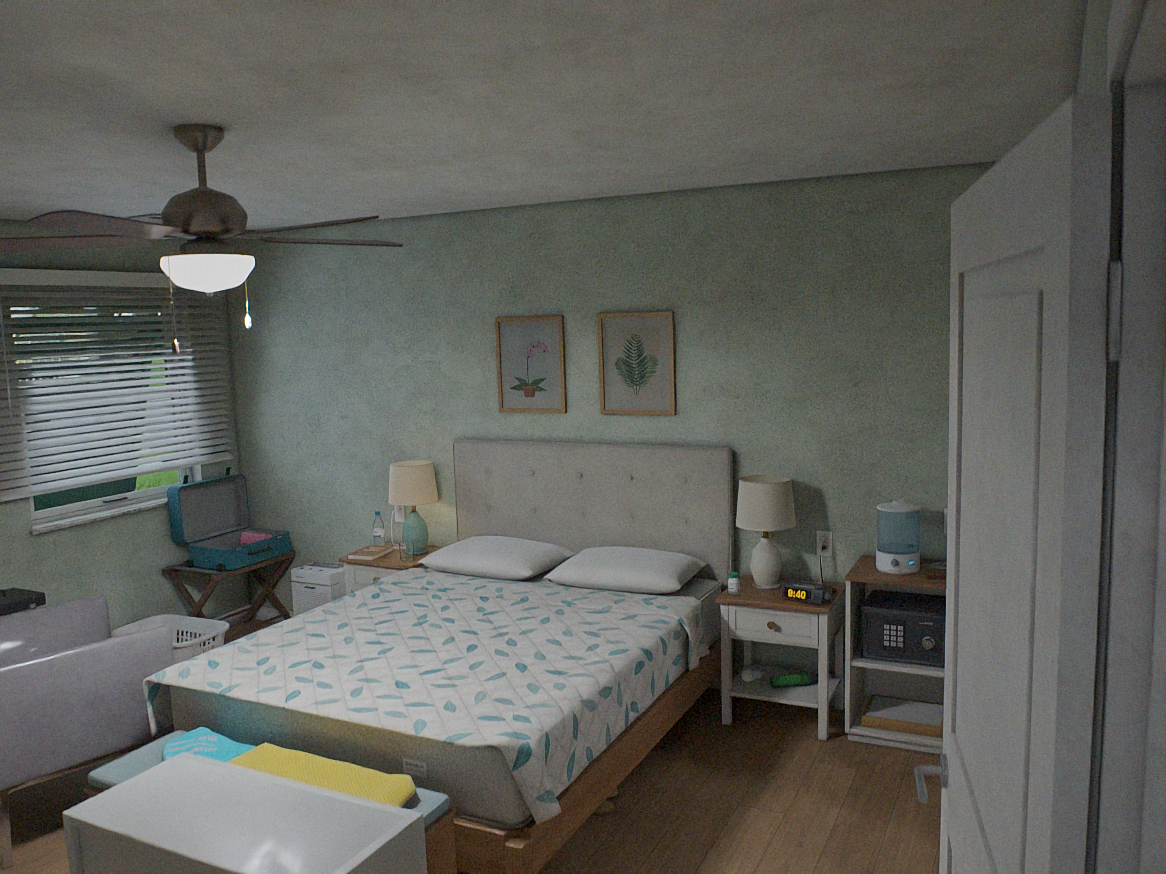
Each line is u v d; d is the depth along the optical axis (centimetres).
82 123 261.7
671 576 418.2
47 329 473.6
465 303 506.9
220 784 223.4
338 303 545.4
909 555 392.3
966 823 151.4
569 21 190.1
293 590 549.2
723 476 447.0
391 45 201.9
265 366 576.6
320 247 546.4
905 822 337.5
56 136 276.7
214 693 324.8
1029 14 192.3
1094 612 90.6
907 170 400.4
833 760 387.7
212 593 580.1
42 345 473.6
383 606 418.8
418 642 369.3
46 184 360.8
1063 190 89.3
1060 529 91.2
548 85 241.3
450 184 404.5
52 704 329.9
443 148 322.1
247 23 183.3
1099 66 132.0
